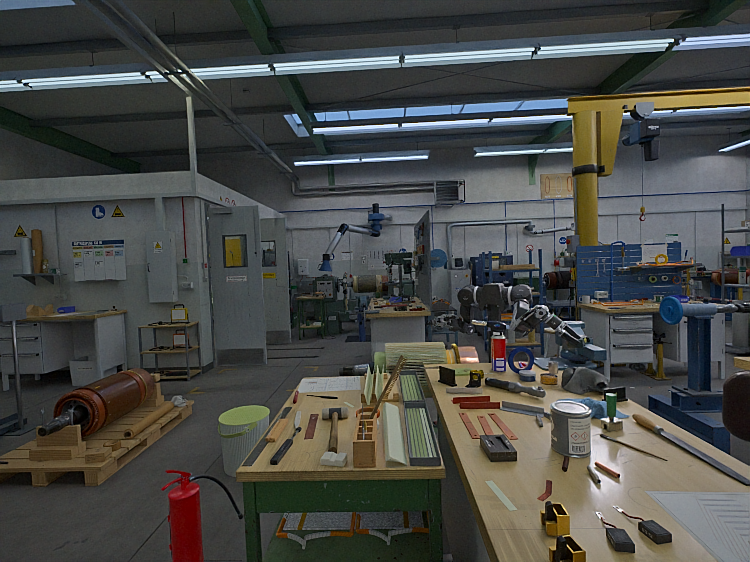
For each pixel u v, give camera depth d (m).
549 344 5.963
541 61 5.425
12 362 4.598
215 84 5.722
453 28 4.371
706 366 2.762
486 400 1.398
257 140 6.429
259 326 5.344
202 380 4.746
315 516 1.407
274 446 1.220
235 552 1.836
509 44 4.293
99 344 4.573
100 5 3.066
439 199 8.968
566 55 4.427
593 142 4.720
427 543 1.256
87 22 4.206
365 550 1.236
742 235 9.200
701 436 2.614
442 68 5.512
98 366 4.578
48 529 2.057
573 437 0.984
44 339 4.621
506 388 1.495
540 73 5.777
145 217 5.003
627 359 4.046
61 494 2.383
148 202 4.993
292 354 5.972
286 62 4.328
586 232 4.773
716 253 9.242
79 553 1.870
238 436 2.477
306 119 6.451
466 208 9.448
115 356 4.839
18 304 3.397
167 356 5.067
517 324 1.879
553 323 1.705
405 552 1.220
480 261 8.849
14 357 3.363
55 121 6.704
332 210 9.589
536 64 5.504
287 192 9.618
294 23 4.364
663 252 4.570
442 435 1.650
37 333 4.570
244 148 8.587
